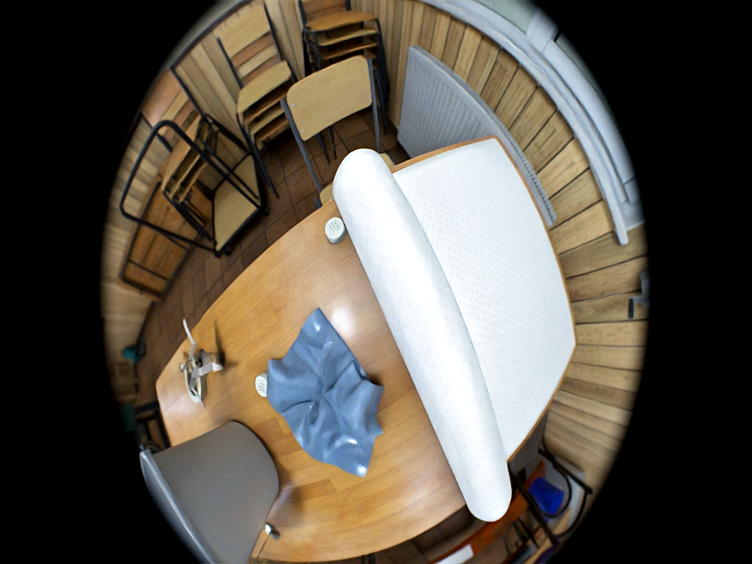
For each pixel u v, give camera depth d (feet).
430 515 0.789
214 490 0.322
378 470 0.863
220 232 3.096
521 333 0.972
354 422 0.728
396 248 0.703
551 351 0.944
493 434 0.613
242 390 0.914
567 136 0.629
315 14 1.351
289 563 2.173
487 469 0.558
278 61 1.837
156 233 2.110
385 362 0.959
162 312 3.309
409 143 3.164
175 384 0.867
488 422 0.617
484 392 0.664
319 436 0.765
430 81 1.705
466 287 1.014
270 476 0.733
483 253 1.045
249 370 0.936
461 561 1.232
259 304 0.996
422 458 0.872
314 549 0.708
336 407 0.755
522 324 0.980
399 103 3.022
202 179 2.798
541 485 1.241
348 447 0.855
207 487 0.299
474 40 0.884
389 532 0.767
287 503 0.791
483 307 0.998
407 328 0.732
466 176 1.128
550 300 1.004
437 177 1.117
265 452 0.823
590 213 0.685
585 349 1.021
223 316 0.980
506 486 0.553
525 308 0.996
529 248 1.061
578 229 0.899
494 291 1.012
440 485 0.834
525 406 0.893
